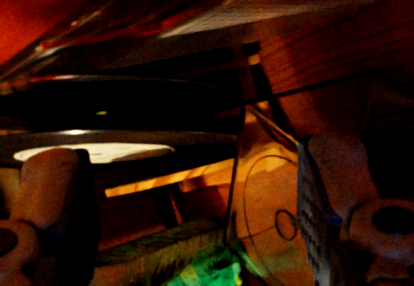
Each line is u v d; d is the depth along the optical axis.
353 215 0.128
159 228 0.544
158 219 0.545
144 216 0.540
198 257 0.473
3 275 0.119
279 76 0.415
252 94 0.420
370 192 0.135
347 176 0.138
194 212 0.535
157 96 0.397
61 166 0.144
